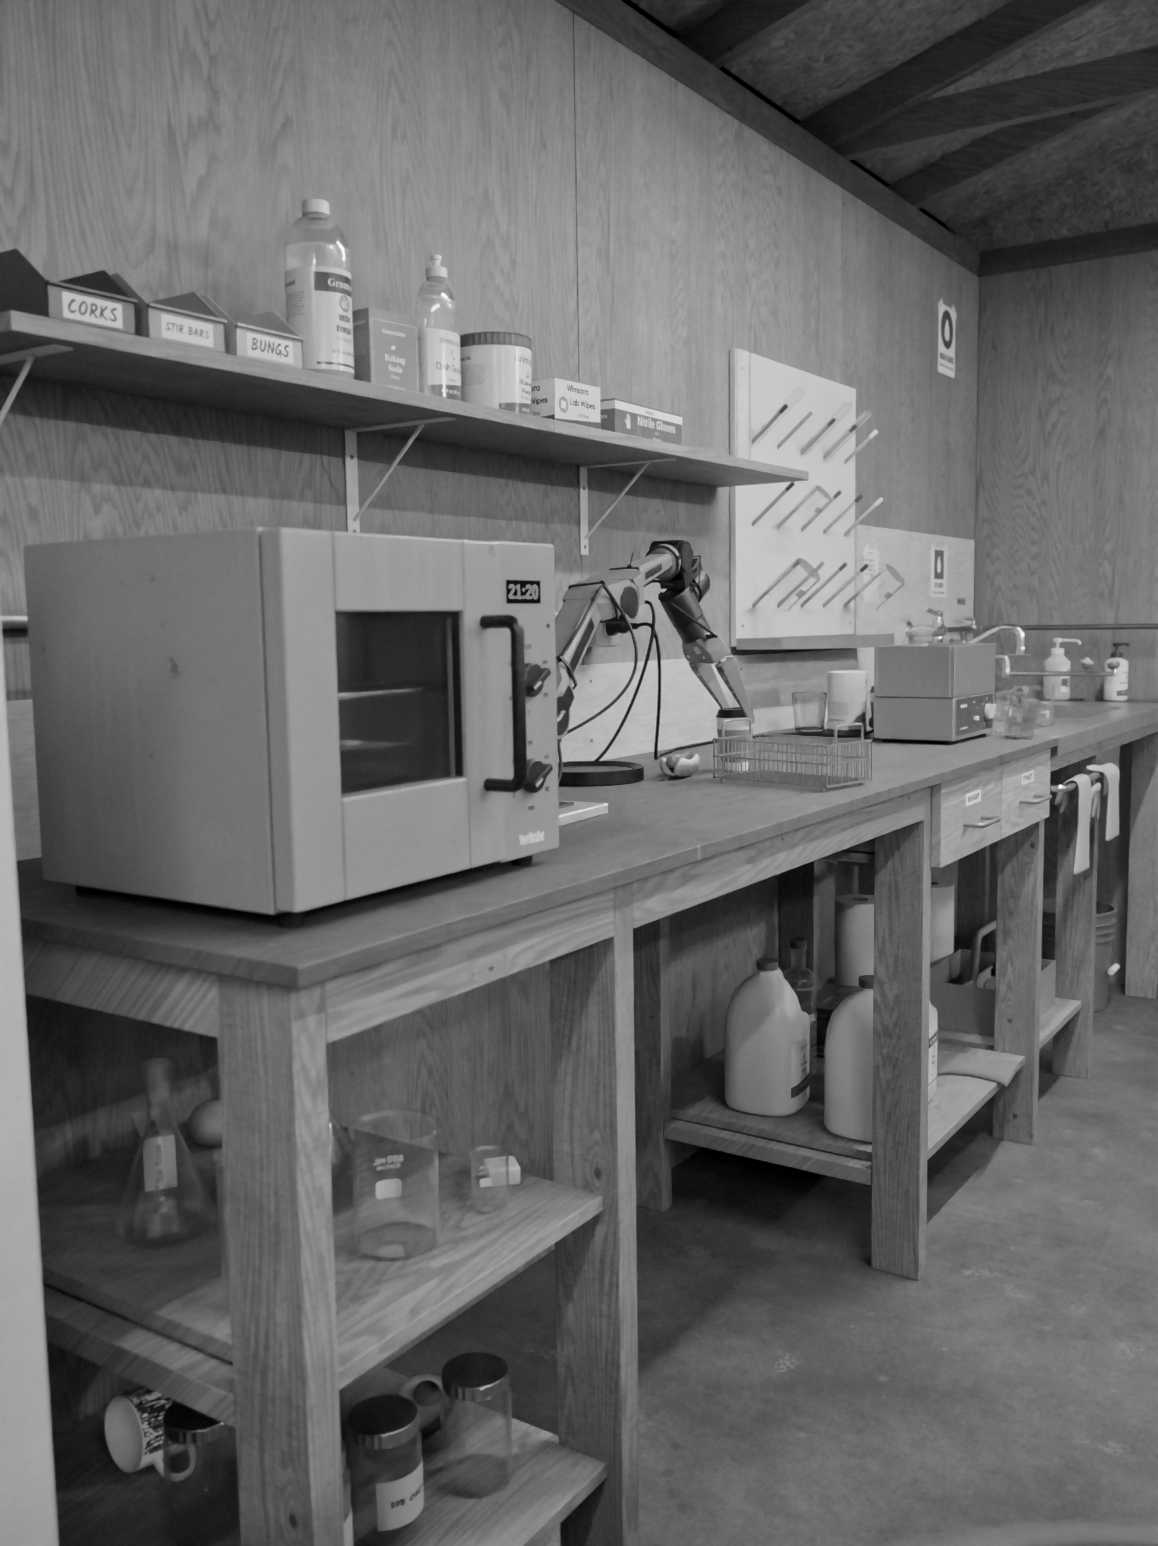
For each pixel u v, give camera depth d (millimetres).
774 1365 2101
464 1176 1564
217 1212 1479
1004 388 4244
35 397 1529
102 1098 1650
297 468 1869
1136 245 3991
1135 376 4028
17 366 1446
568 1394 1565
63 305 1327
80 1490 1508
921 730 2738
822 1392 2026
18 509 1518
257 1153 1103
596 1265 1523
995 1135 2999
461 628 1292
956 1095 2708
